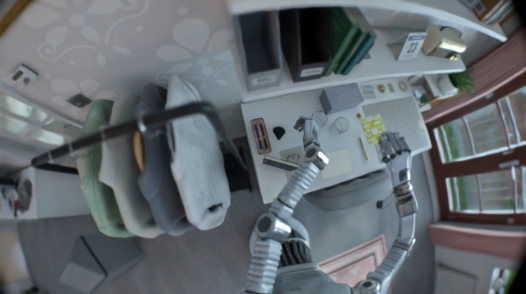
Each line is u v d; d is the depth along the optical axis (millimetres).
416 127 1050
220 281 1532
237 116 1320
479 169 1026
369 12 541
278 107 1075
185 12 439
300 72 514
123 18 379
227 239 1621
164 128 609
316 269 713
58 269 1442
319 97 1079
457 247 1095
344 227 1629
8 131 605
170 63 629
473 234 917
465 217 1178
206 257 1583
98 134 312
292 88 567
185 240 1615
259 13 493
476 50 780
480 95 819
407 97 1095
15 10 142
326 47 475
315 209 1671
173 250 1591
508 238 499
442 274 1238
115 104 515
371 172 1060
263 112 1069
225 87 906
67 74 456
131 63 556
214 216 589
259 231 620
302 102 1081
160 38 501
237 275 1546
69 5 255
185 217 612
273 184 990
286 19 466
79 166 401
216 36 567
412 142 1029
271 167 1008
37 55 313
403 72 587
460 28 577
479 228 933
